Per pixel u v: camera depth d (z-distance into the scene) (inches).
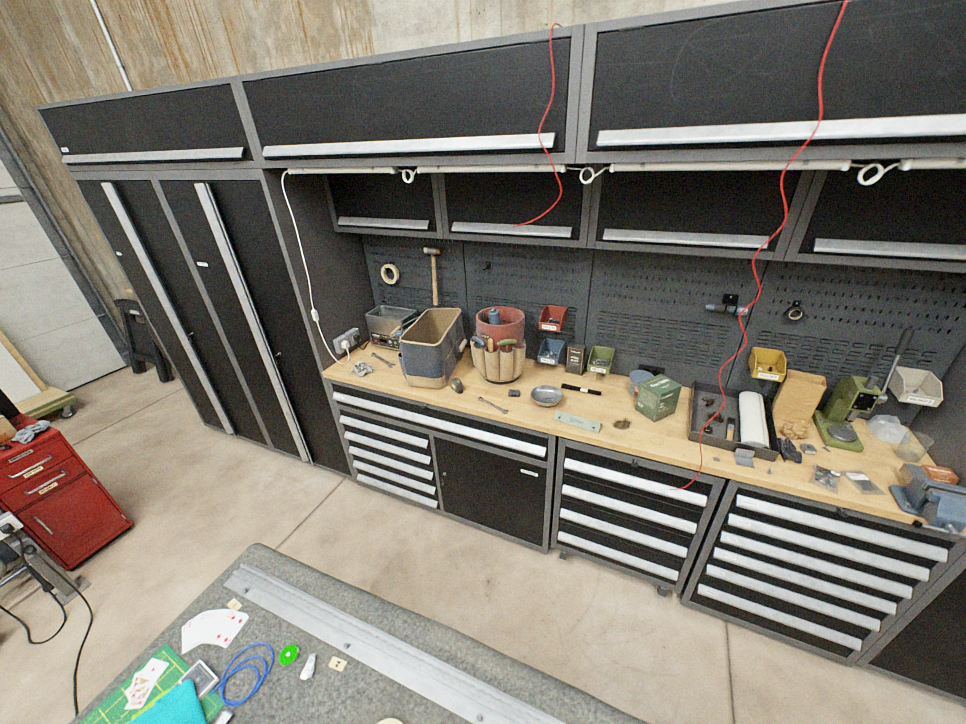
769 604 65.41
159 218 82.48
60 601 80.62
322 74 52.28
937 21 30.00
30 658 71.91
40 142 127.20
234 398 108.57
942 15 29.78
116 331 162.18
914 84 31.97
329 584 49.90
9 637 75.20
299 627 45.53
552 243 63.45
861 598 56.78
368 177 71.50
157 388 151.56
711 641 69.80
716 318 65.91
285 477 108.35
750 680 64.69
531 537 83.54
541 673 41.36
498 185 62.50
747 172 48.96
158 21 86.17
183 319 98.91
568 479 70.48
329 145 56.56
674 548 67.22
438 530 91.77
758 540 60.05
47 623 77.16
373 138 53.76
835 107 34.42
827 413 62.97
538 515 78.96
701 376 71.84
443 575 82.31
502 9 59.79
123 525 92.66
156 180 76.78
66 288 145.99
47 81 111.13
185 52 87.23
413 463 88.16
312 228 75.78
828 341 60.65
